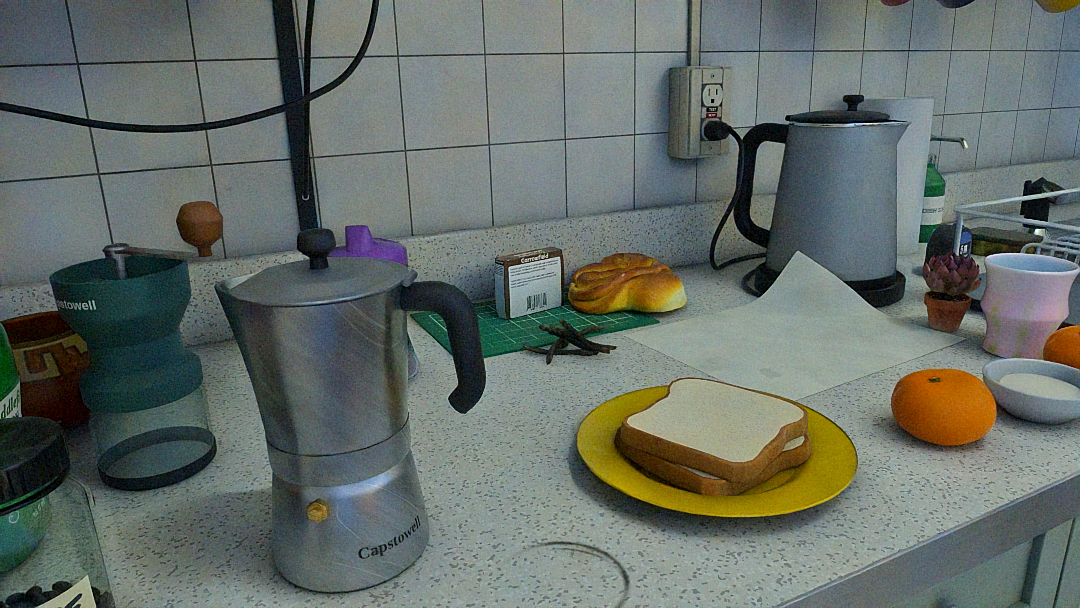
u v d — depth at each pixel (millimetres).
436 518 463
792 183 863
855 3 1108
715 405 538
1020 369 605
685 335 774
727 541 430
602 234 988
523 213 950
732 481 454
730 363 696
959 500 461
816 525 442
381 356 375
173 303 490
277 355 357
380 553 396
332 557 389
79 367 571
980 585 543
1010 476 486
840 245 836
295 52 779
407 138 859
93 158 724
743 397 546
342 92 814
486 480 506
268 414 378
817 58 1102
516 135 919
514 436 568
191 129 649
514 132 916
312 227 833
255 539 446
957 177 1285
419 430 583
